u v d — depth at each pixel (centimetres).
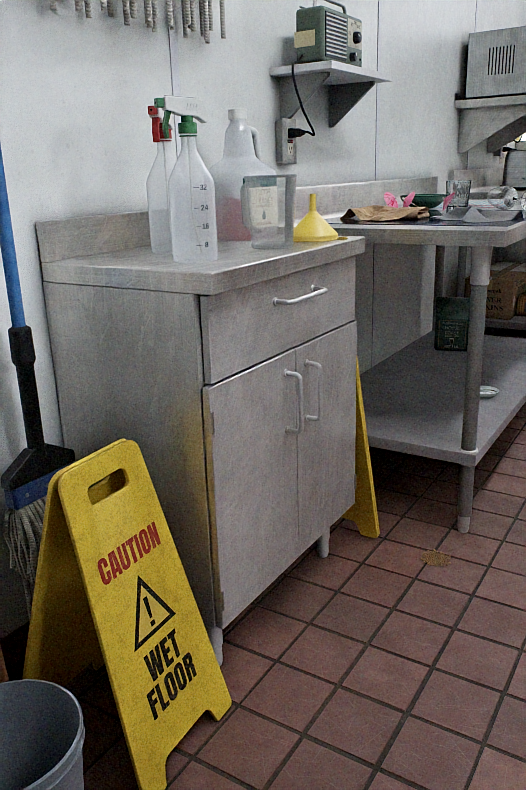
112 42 146.2
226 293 123.9
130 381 133.5
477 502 220.6
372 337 288.4
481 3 348.3
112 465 120.7
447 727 133.1
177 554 132.1
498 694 141.0
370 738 131.2
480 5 347.4
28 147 132.1
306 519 165.2
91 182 146.7
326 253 150.4
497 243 170.2
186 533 137.0
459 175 348.1
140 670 120.2
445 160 335.4
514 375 262.5
